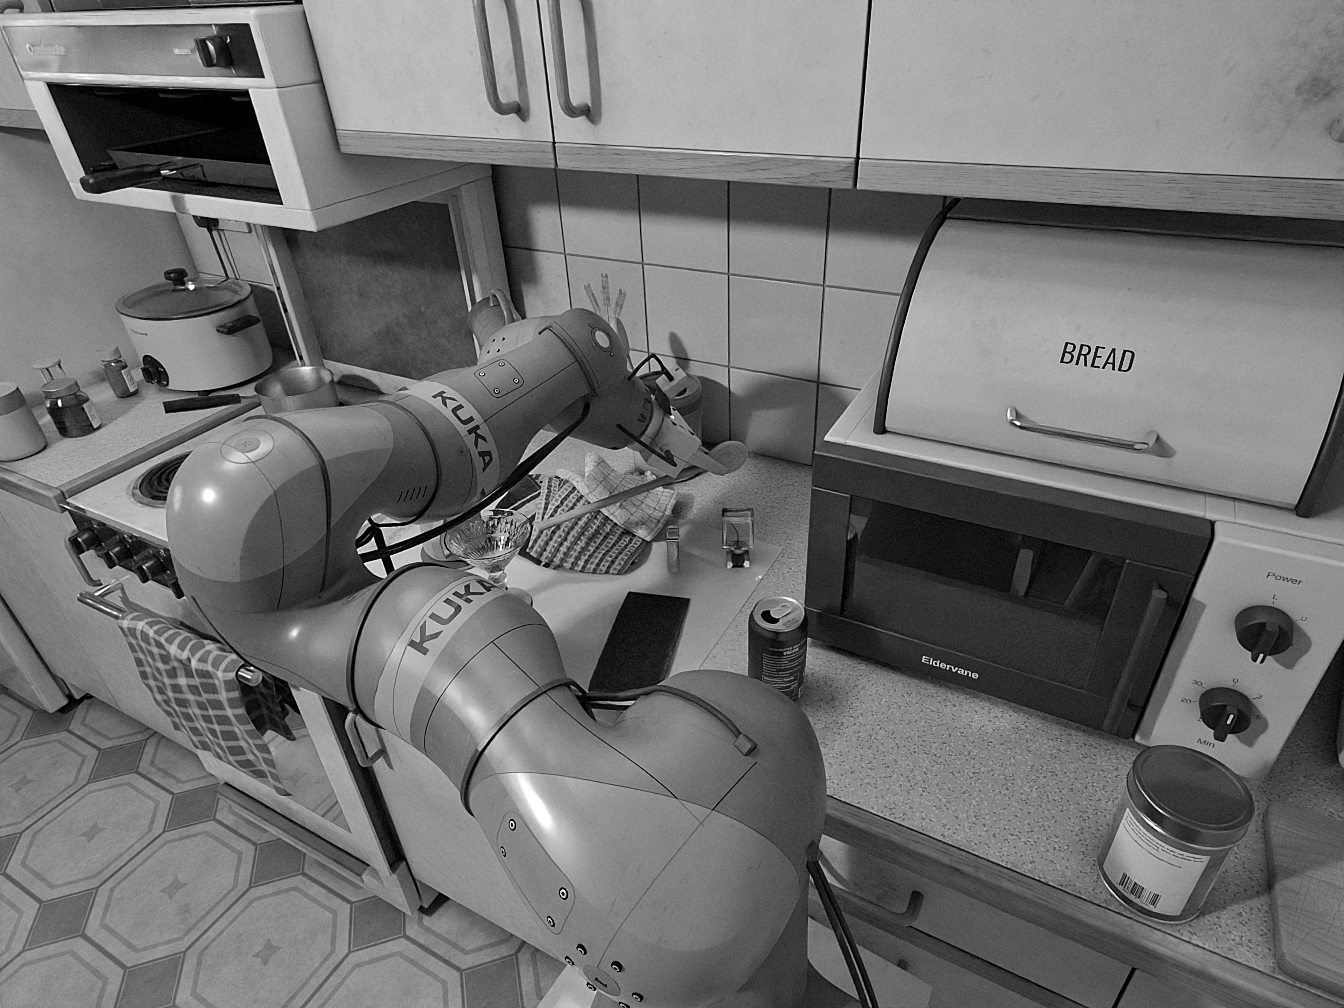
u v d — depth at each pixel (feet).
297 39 3.231
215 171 3.780
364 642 1.937
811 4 2.338
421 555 3.816
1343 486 2.421
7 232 5.128
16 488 4.683
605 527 3.806
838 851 2.895
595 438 3.247
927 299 2.671
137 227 5.773
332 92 3.355
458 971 5.174
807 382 4.136
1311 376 2.224
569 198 4.267
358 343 5.391
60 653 6.496
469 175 4.209
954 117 2.307
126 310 5.294
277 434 2.074
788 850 1.664
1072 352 2.471
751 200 3.791
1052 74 2.149
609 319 4.541
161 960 5.330
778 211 3.755
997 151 2.299
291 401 4.952
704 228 3.978
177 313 5.202
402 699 1.884
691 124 2.687
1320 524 2.271
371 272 4.984
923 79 2.297
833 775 2.719
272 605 2.108
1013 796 2.623
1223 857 2.108
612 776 1.659
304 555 2.091
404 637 1.897
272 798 5.362
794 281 3.902
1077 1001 2.679
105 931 5.515
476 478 2.610
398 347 5.217
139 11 3.367
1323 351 2.221
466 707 1.812
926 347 2.658
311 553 2.106
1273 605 2.274
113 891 5.755
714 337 4.268
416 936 5.376
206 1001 5.102
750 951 1.580
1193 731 2.594
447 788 4.250
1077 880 2.380
